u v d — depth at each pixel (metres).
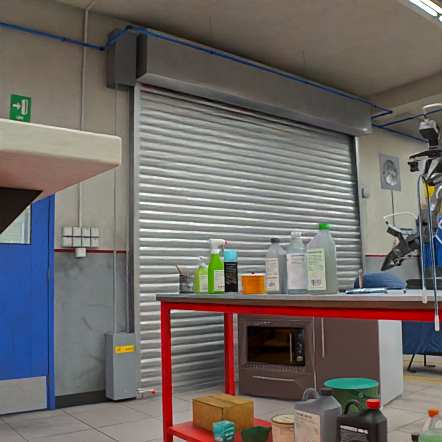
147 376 4.121
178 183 4.575
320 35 4.819
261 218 5.160
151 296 4.252
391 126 6.946
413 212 7.044
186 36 4.799
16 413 3.531
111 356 3.898
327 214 5.802
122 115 4.339
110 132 4.249
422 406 3.477
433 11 4.206
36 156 0.413
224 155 4.961
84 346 3.892
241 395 4.108
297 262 2.000
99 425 3.263
